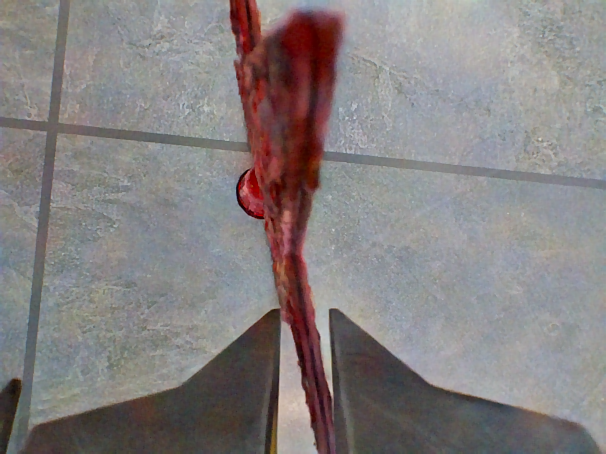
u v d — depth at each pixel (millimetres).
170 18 237
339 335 113
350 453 73
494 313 250
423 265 247
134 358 234
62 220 232
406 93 247
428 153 248
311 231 242
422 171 247
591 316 255
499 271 251
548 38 254
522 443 74
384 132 246
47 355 231
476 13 251
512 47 252
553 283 253
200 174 238
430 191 248
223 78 239
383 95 246
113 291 233
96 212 233
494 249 250
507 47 252
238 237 239
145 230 235
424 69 248
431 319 247
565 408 253
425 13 248
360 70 245
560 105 254
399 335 246
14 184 230
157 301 235
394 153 246
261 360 101
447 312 248
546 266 253
